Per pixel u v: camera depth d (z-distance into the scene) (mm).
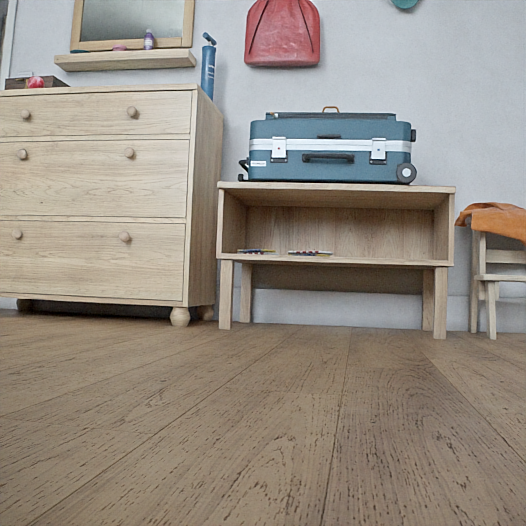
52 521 397
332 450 618
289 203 2464
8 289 2260
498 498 475
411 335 2154
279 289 2577
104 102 2238
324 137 2055
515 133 2471
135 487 479
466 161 2494
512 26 2489
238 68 2642
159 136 2203
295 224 2546
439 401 903
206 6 2675
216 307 2592
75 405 774
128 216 2206
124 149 2219
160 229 2187
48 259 2242
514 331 2422
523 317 2420
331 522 423
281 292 2558
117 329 1939
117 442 610
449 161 2504
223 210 2145
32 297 2245
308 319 2538
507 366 1337
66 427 658
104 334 1752
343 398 910
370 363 1336
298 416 775
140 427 679
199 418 741
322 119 2107
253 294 2573
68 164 2247
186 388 943
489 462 580
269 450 610
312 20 2518
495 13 2501
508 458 594
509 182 2467
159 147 2201
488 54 2498
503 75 2487
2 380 918
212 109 2422
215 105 2649
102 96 2240
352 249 2510
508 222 2201
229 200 2237
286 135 2081
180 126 2193
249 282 2519
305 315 2540
